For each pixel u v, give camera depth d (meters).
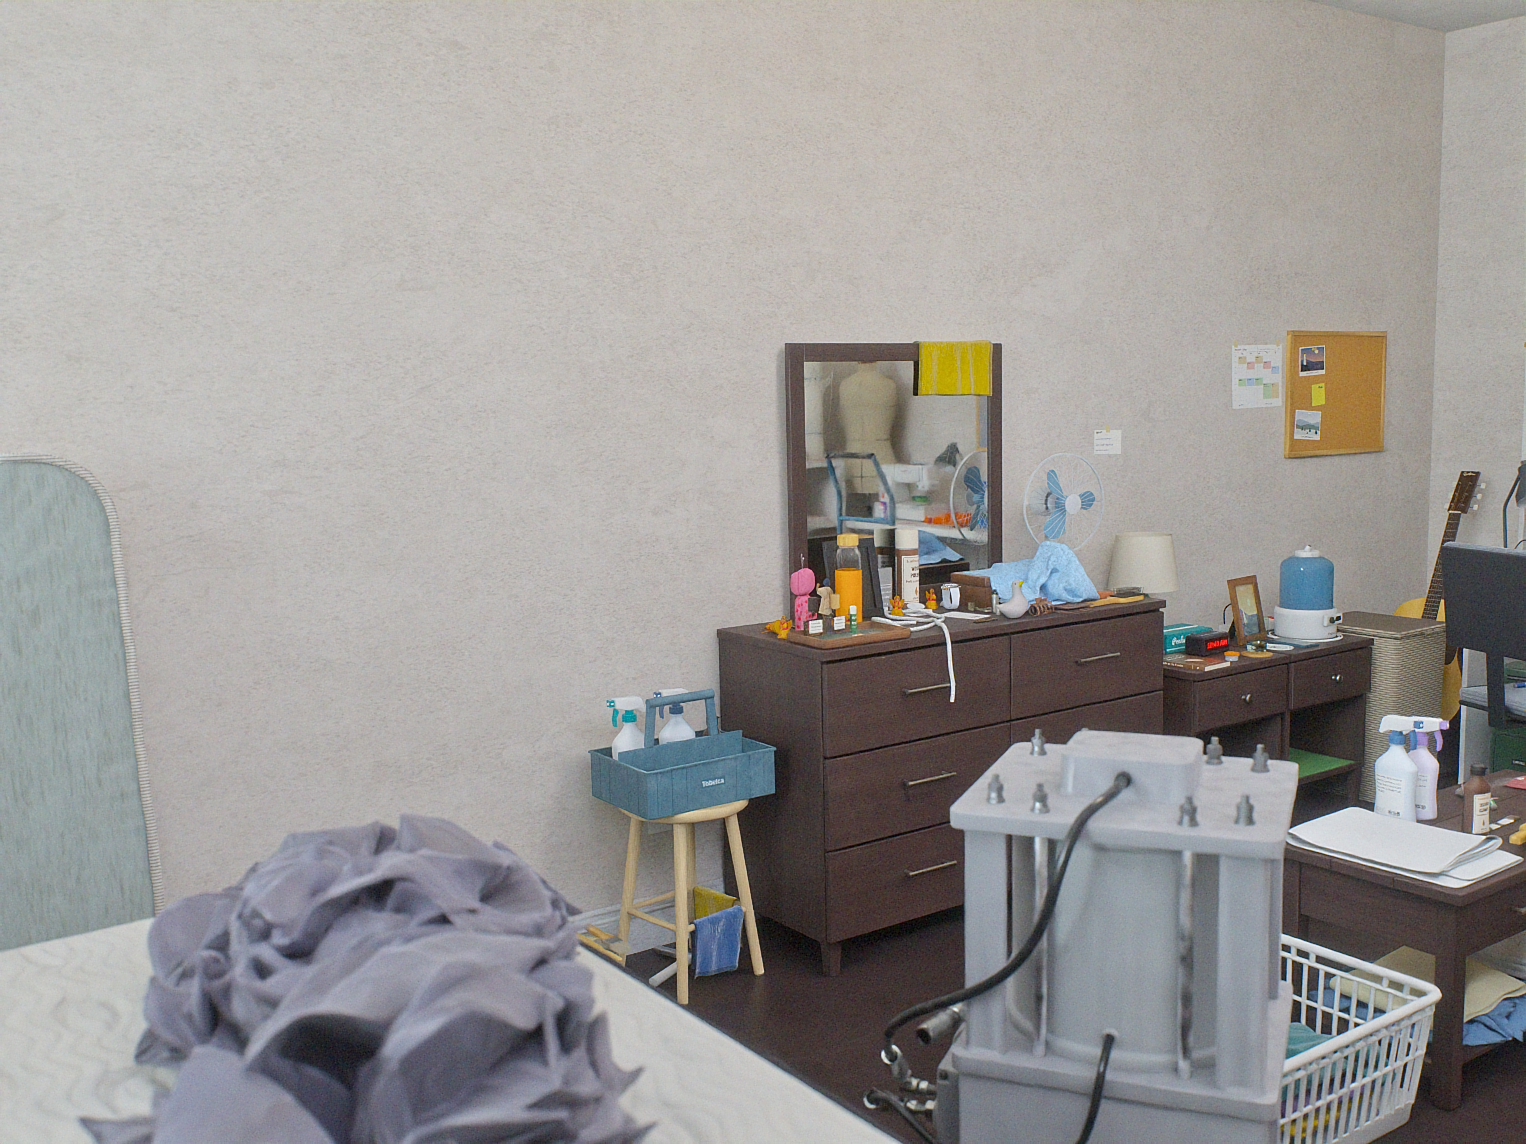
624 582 3.660
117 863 2.685
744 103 3.742
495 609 3.460
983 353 4.221
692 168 3.668
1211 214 4.851
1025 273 4.376
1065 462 4.549
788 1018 3.347
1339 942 3.727
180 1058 1.510
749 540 3.872
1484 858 2.941
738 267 3.775
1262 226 5.014
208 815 3.112
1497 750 5.021
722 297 3.755
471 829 3.474
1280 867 2.201
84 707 2.677
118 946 1.861
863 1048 3.186
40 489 2.672
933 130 4.117
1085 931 2.018
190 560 3.044
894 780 3.607
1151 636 4.129
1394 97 5.398
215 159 3.003
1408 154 5.483
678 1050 1.545
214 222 3.012
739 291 3.784
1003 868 2.024
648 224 3.609
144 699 3.015
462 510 3.389
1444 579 4.531
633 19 3.535
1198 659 4.443
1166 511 4.852
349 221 3.175
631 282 3.596
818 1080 3.043
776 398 3.882
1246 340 5.018
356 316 3.203
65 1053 1.556
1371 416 5.473
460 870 1.635
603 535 3.613
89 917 2.648
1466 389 5.615
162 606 3.020
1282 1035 2.106
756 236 3.799
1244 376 5.027
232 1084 1.189
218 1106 1.171
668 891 3.812
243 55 3.017
